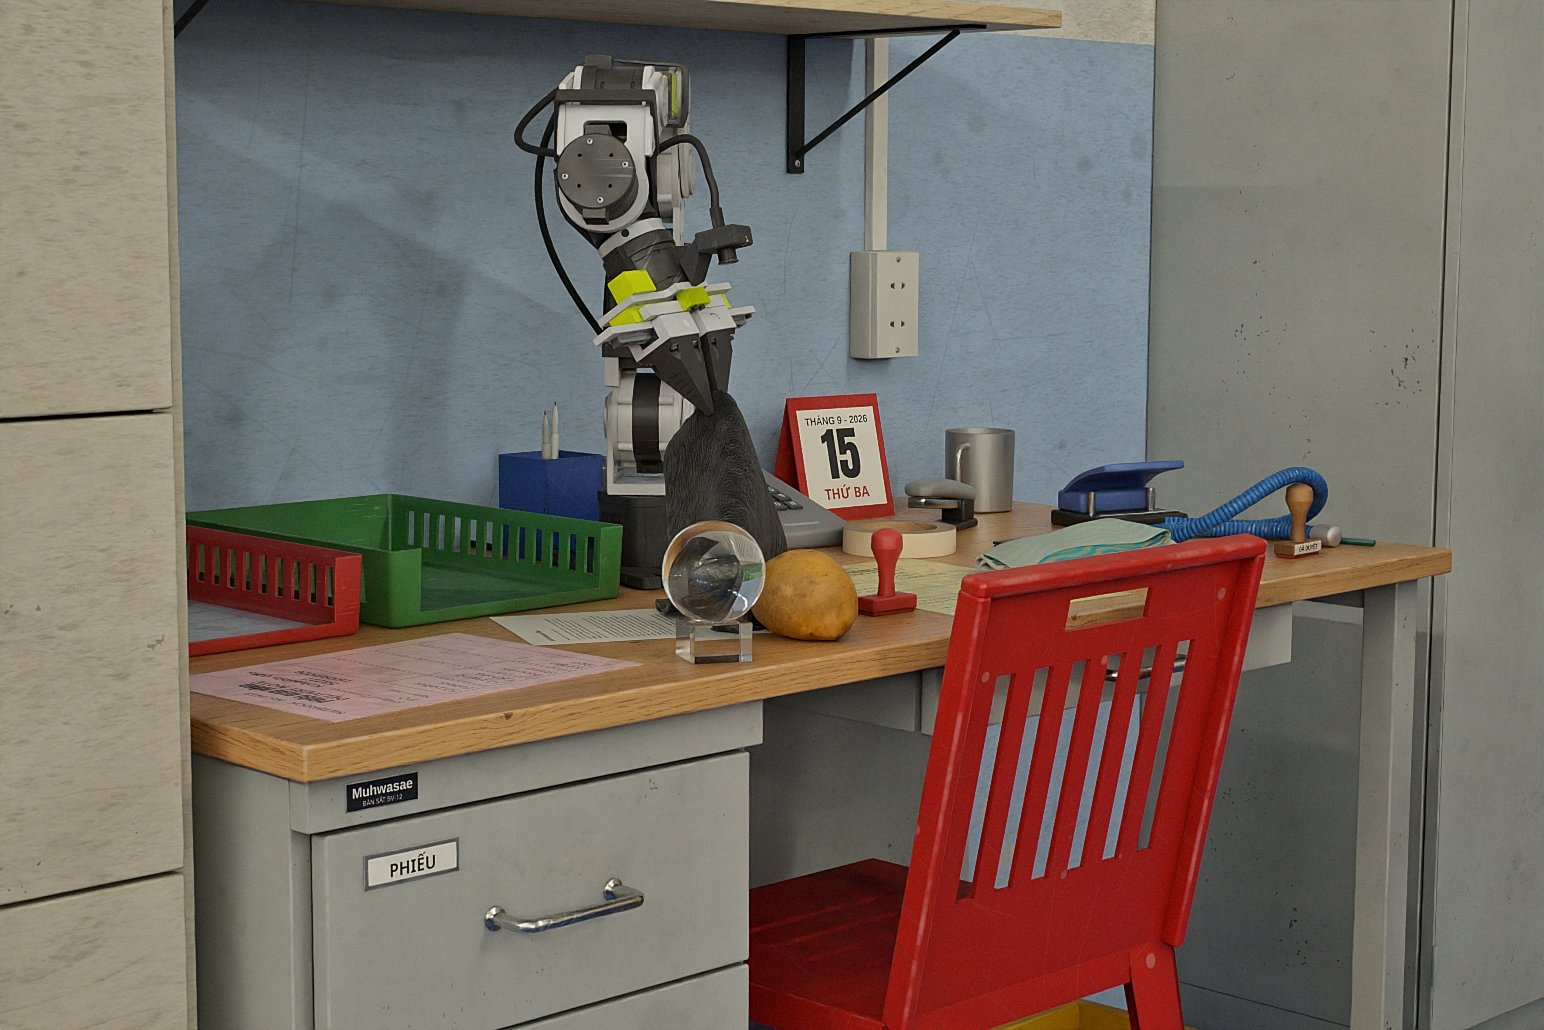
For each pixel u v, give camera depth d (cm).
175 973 172.4
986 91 315.3
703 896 197.7
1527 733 330.9
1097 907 228.0
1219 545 222.1
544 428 251.7
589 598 228.3
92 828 167.0
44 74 159.9
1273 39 324.5
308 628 207.6
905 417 310.4
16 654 162.1
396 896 177.1
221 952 180.2
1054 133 325.0
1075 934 226.9
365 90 251.7
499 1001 184.4
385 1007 177.3
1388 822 267.9
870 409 292.2
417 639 208.5
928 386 312.8
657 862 194.0
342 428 253.4
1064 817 220.3
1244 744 336.5
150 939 170.8
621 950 192.3
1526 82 316.3
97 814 167.1
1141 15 335.1
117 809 168.1
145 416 167.0
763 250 291.3
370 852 175.2
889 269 299.8
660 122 215.5
